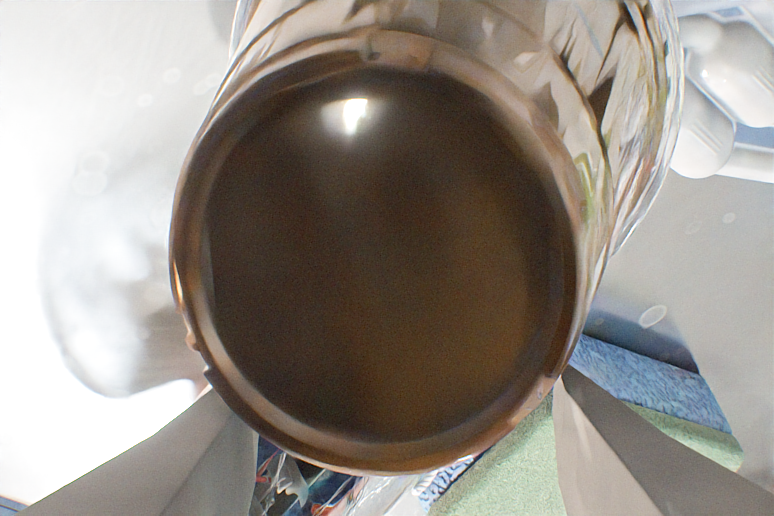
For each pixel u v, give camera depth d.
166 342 0.457
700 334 0.547
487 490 0.505
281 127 0.249
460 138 0.246
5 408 0.453
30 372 0.447
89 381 0.458
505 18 0.270
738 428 0.600
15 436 0.463
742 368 0.572
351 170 0.250
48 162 0.395
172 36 0.381
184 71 0.390
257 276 0.256
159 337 0.455
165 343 0.457
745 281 0.534
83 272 0.426
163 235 0.427
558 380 0.284
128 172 0.407
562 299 0.249
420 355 0.256
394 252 0.252
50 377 0.451
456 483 0.509
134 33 0.377
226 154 0.251
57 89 0.381
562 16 0.288
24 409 0.456
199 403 0.267
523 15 0.274
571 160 0.250
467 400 0.257
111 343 0.449
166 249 0.431
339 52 0.243
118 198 0.412
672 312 0.532
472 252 0.251
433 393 0.258
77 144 0.395
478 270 0.251
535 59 0.263
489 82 0.244
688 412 0.536
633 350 0.540
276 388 0.261
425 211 0.250
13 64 0.371
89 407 0.466
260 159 0.251
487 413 0.257
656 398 0.526
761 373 0.579
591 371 0.507
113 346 0.451
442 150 0.247
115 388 0.464
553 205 0.245
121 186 0.409
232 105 0.248
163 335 0.455
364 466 0.261
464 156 0.247
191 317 0.258
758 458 0.622
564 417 0.275
